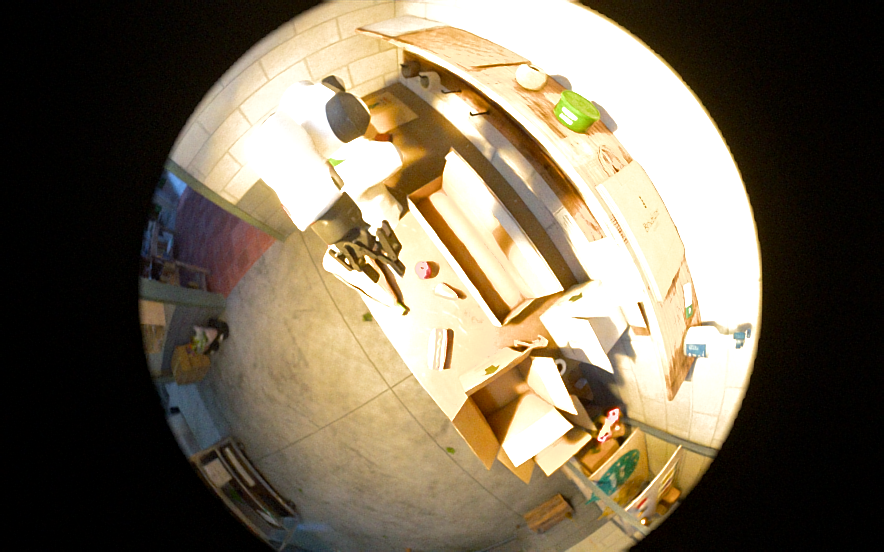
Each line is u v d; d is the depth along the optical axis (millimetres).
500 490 1620
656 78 116
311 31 273
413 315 858
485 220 776
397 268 372
